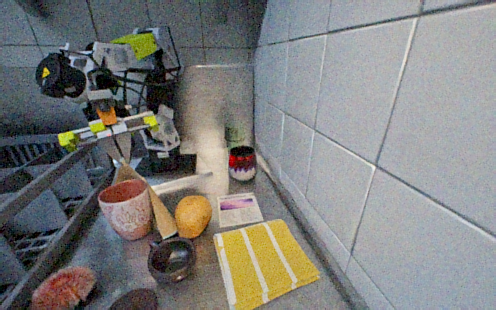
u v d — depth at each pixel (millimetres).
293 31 426
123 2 600
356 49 267
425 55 188
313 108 385
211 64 724
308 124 409
